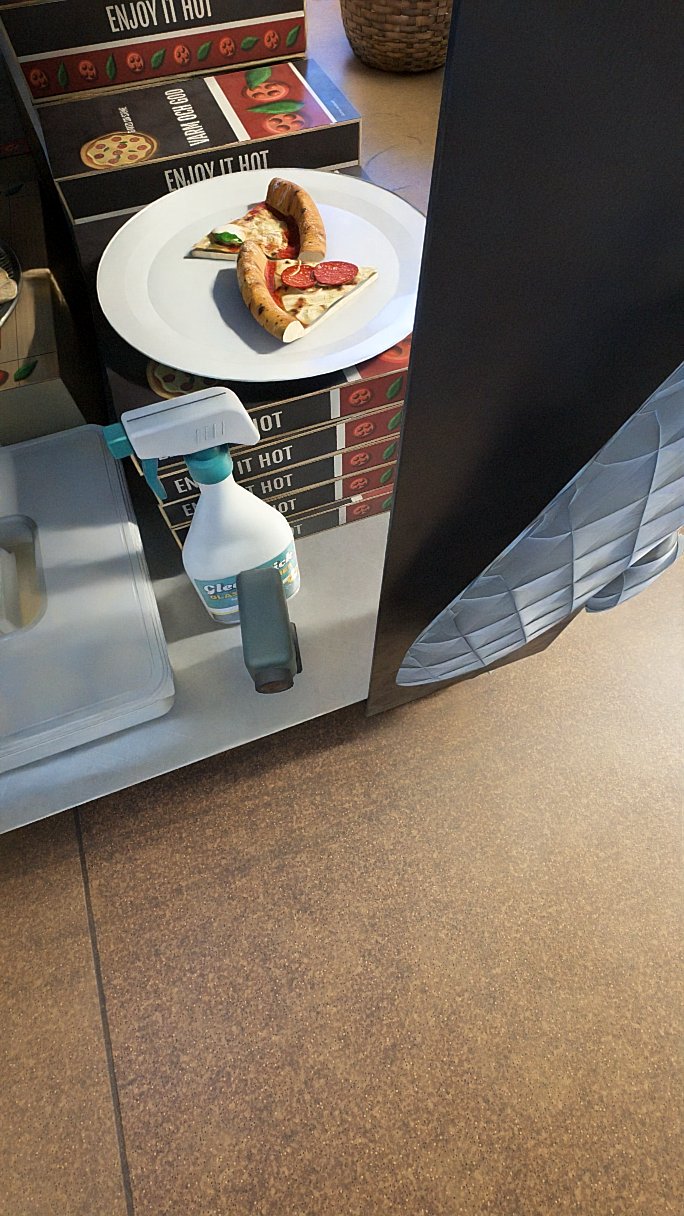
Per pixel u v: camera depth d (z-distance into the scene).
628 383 0.221
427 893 0.619
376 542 0.608
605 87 0.120
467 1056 0.552
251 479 0.500
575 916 0.606
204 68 0.635
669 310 0.192
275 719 0.517
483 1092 0.538
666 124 0.133
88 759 0.503
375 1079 0.545
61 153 0.558
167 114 0.594
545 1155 0.516
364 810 0.662
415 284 0.483
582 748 0.691
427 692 0.579
